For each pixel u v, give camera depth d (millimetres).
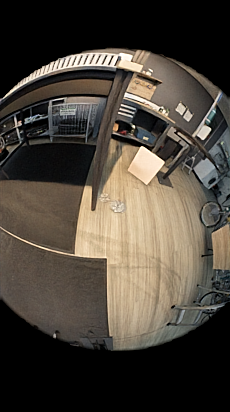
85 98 851
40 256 405
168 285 507
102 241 631
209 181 2001
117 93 102
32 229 476
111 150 1279
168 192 1164
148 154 847
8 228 352
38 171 736
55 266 415
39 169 752
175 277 564
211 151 1438
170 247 744
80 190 784
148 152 834
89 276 458
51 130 918
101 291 409
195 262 697
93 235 635
